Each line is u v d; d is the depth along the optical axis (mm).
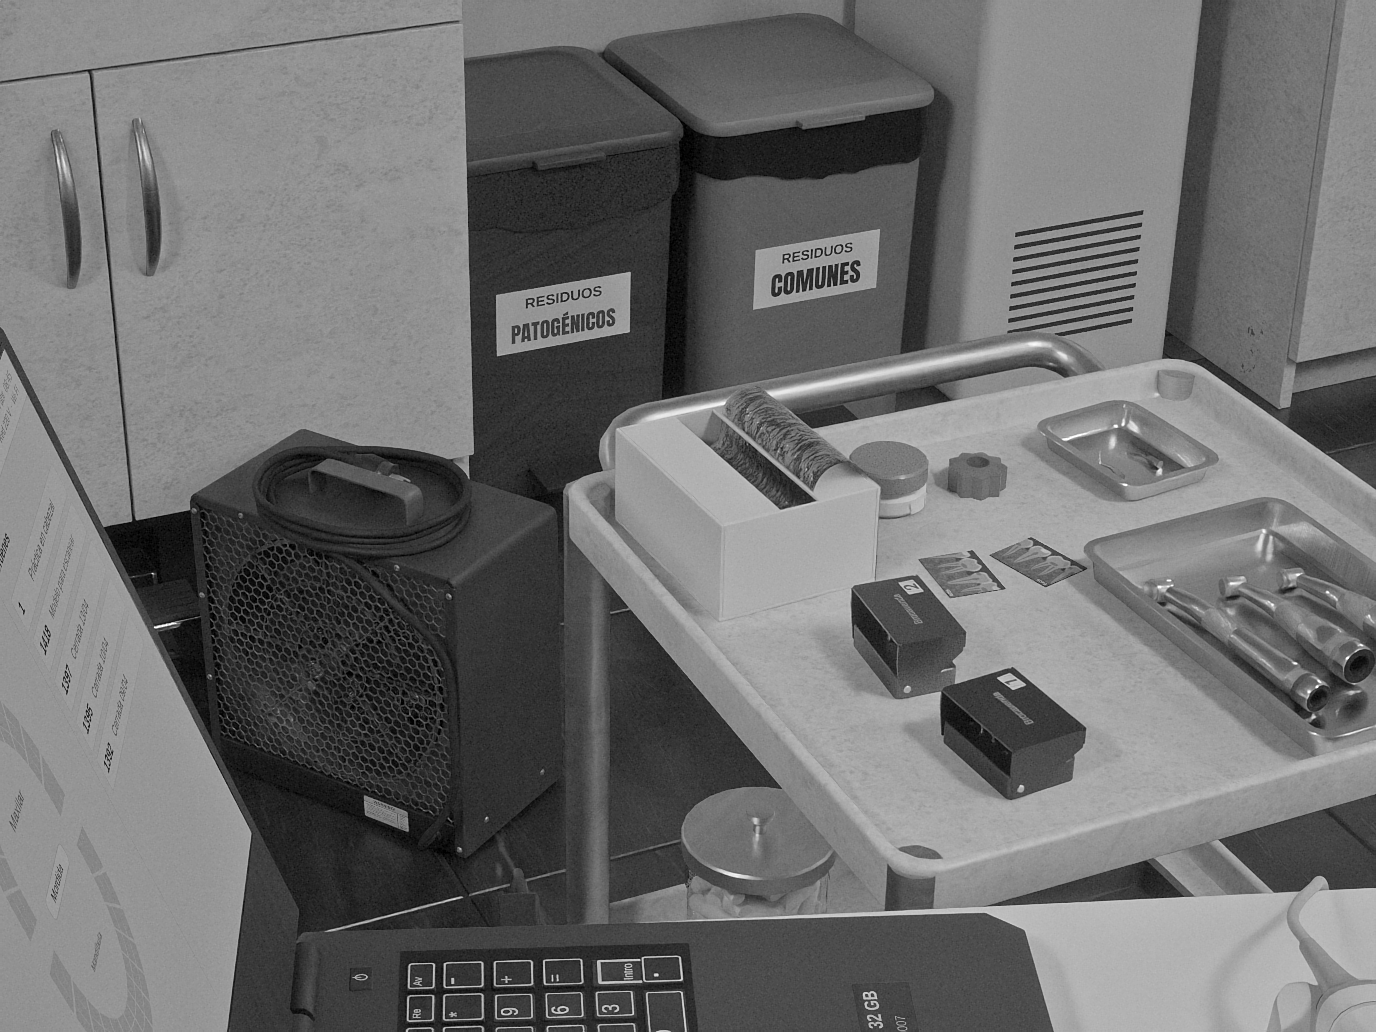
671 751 2606
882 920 1051
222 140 2410
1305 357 3229
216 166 2419
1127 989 1048
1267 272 3243
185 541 2791
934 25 3098
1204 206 3339
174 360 2489
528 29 3136
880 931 1045
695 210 2996
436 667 2367
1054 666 1293
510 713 2439
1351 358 3333
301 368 2550
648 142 2879
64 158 2335
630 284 2965
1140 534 1374
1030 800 1195
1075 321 3240
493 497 2429
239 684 2524
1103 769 1217
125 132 2367
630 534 1399
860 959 1029
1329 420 3254
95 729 869
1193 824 1173
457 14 2451
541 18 3136
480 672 2374
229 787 993
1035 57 3037
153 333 2468
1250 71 3195
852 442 1478
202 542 2453
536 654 2452
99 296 2428
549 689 2490
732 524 1300
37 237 2377
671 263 3095
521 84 2986
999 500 1439
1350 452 3181
